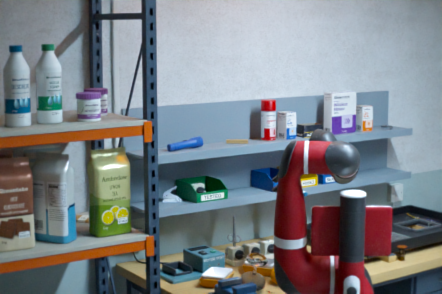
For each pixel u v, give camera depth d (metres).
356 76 3.973
